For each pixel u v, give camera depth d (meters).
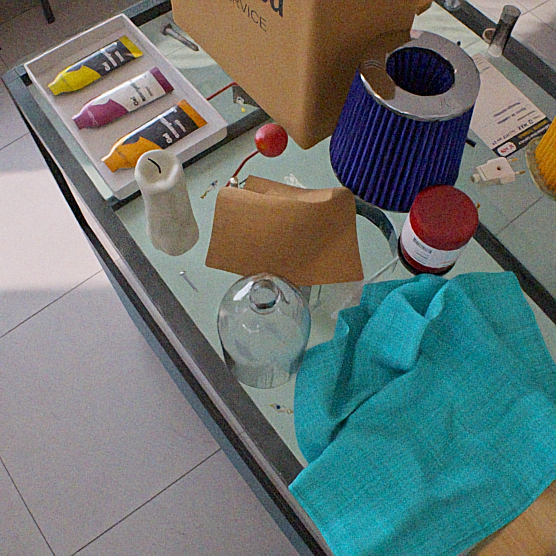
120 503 1.347
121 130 0.659
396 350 0.523
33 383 1.472
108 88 0.688
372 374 0.537
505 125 0.669
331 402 0.506
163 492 1.360
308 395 0.486
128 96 0.665
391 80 0.491
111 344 1.520
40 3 1.974
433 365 0.531
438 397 0.527
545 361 0.541
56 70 0.704
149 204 0.524
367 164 0.548
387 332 0.533
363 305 0.556
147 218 0.552
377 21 0.536
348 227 0.590
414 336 0.508
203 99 0.650
